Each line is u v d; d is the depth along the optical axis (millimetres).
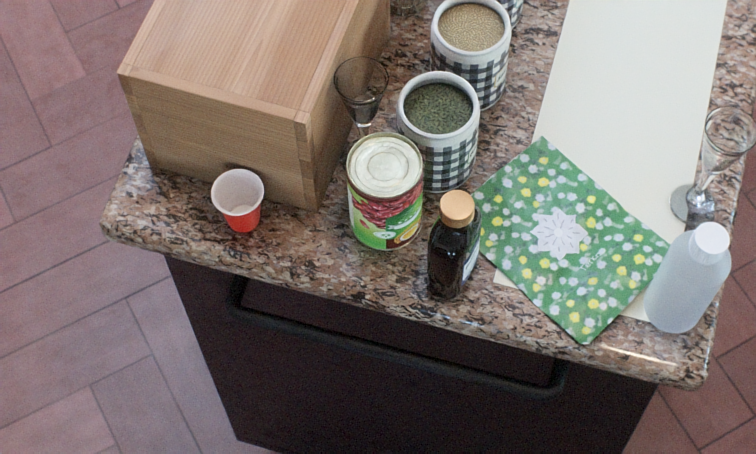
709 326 1190
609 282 1194
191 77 1128
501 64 1248
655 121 1300
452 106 1204
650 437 2087
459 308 1201
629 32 1356
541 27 1361
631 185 1263
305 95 1117
